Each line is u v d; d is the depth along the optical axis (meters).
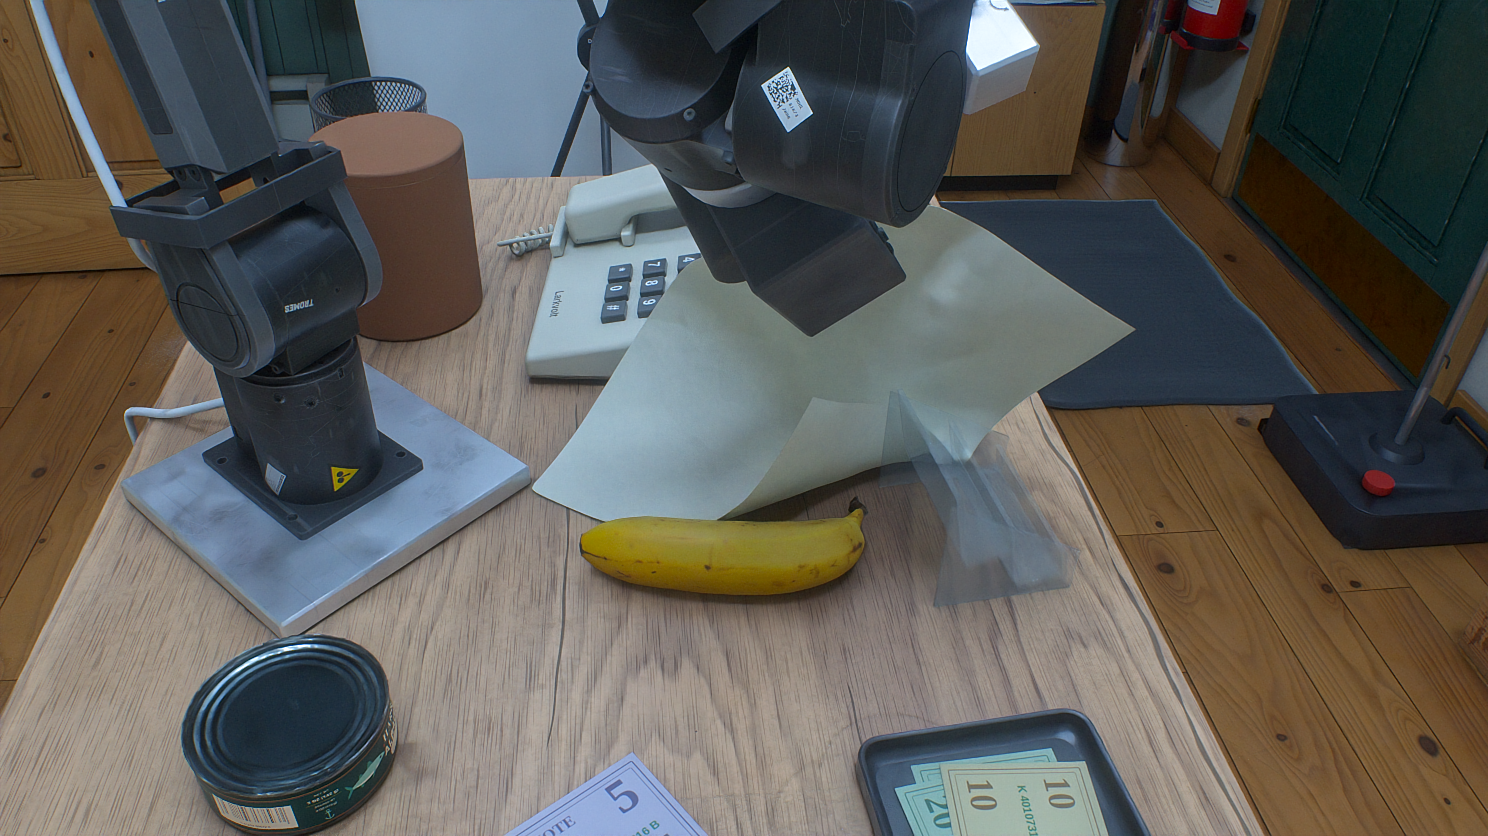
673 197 0.457
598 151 1.534
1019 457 0.679
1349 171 2.534
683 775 0.496
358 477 0.605
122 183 2.455
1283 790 1.565
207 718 0.474
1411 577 1.909
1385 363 2.428
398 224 0.705
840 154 0.320
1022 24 0.369
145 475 0.622
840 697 0.532
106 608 0.561
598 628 0.562
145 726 0.506
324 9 2.912
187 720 0.471
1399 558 1.946
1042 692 0.538
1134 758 0.509
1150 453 2.160
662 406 0.672
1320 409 2.146
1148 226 2.887
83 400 2.196
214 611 0.562
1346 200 2.550
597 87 0.357
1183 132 3.248
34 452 2.066
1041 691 0.538
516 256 0.853
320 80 2.979
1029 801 0.483
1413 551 1.961
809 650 0.555
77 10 2.229
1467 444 2.072
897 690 0.537
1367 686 1.717
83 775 0.484
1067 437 2.193
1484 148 2.135
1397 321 2.392
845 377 0.650
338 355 0.568
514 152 1.507
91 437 2.106
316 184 0.534
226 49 0.493
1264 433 2.194
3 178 2.412
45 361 2.300
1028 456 0.680
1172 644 1.780
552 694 0.529
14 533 1.895
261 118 0.512
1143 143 3.155
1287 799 1.553
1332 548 1.962
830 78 0.316
